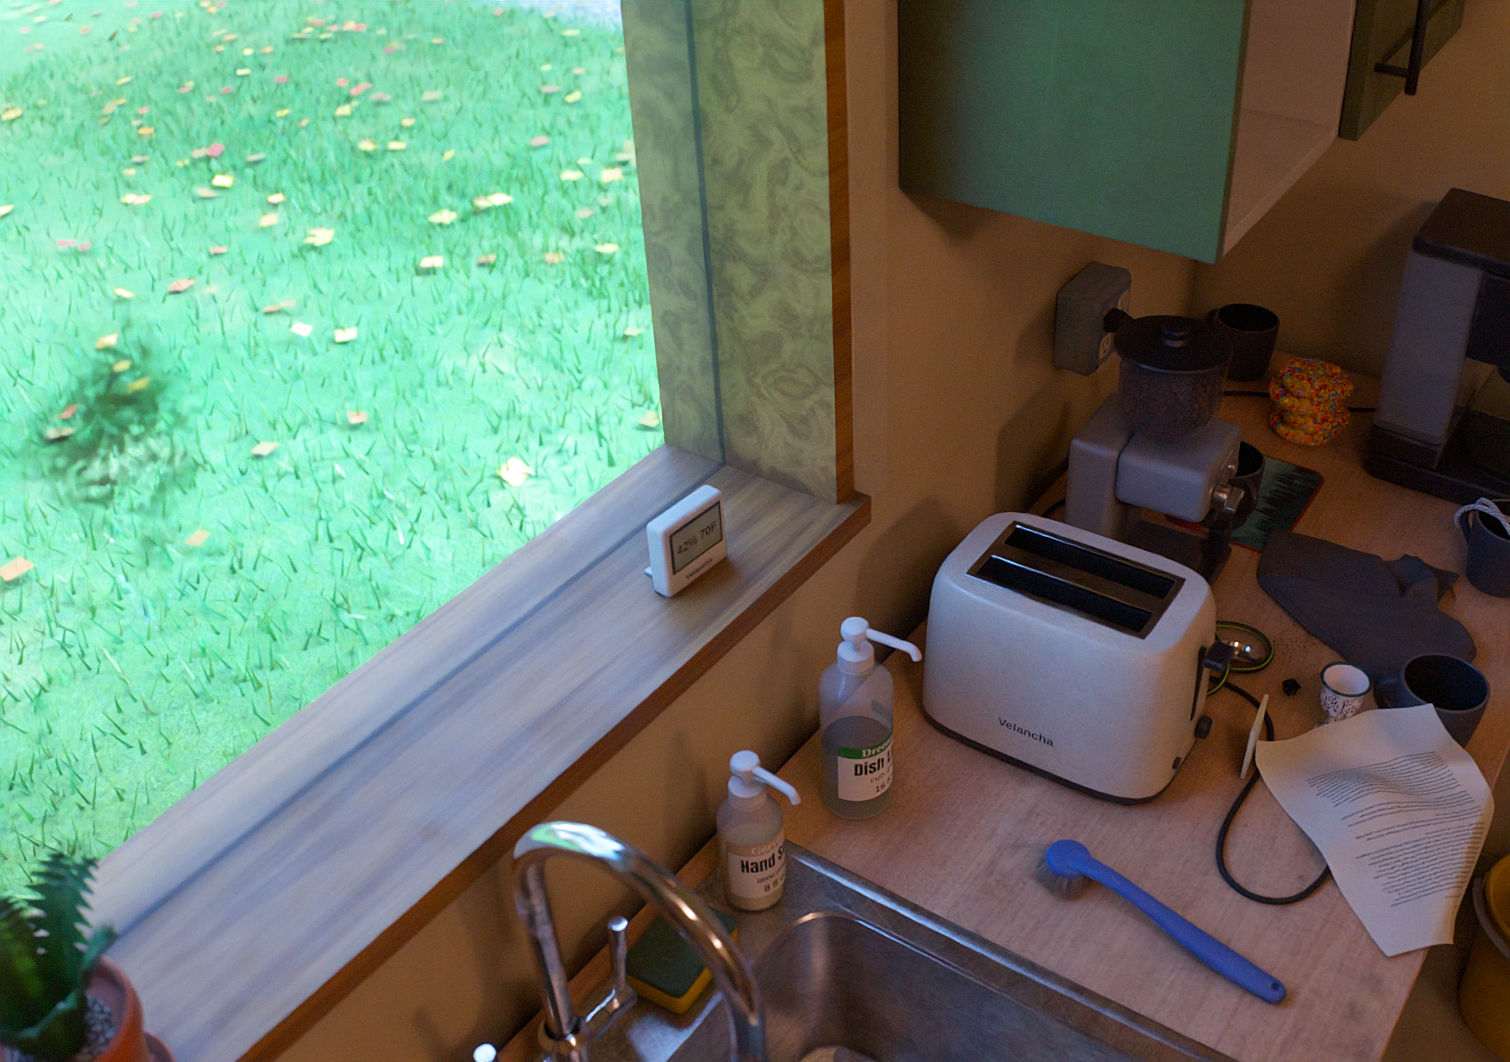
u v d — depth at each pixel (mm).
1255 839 1301
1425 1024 2105
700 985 1198
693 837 1366
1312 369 1816
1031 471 1774
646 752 1244
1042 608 1301
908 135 1242
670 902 857
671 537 1232
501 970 1170
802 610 1394
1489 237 1555
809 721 1489
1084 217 1177
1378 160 1812
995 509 1717
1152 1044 1130
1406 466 1717
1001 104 1169
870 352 1321
